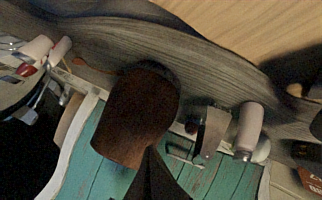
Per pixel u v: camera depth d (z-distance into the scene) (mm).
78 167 424
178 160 461
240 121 238
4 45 443
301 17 136
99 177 420
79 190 382
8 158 1742
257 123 212
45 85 834
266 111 235
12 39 463
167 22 710
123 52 285
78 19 258
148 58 271
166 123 251
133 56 284
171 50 229
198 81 268
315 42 150
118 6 801
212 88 266
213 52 213
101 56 331
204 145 230
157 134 241
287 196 390
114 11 767
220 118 249
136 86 235
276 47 169
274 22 144
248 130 213
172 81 265
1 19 373
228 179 432
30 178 1752
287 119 209
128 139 214
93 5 867
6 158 1726
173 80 268
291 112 189
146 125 225
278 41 160
